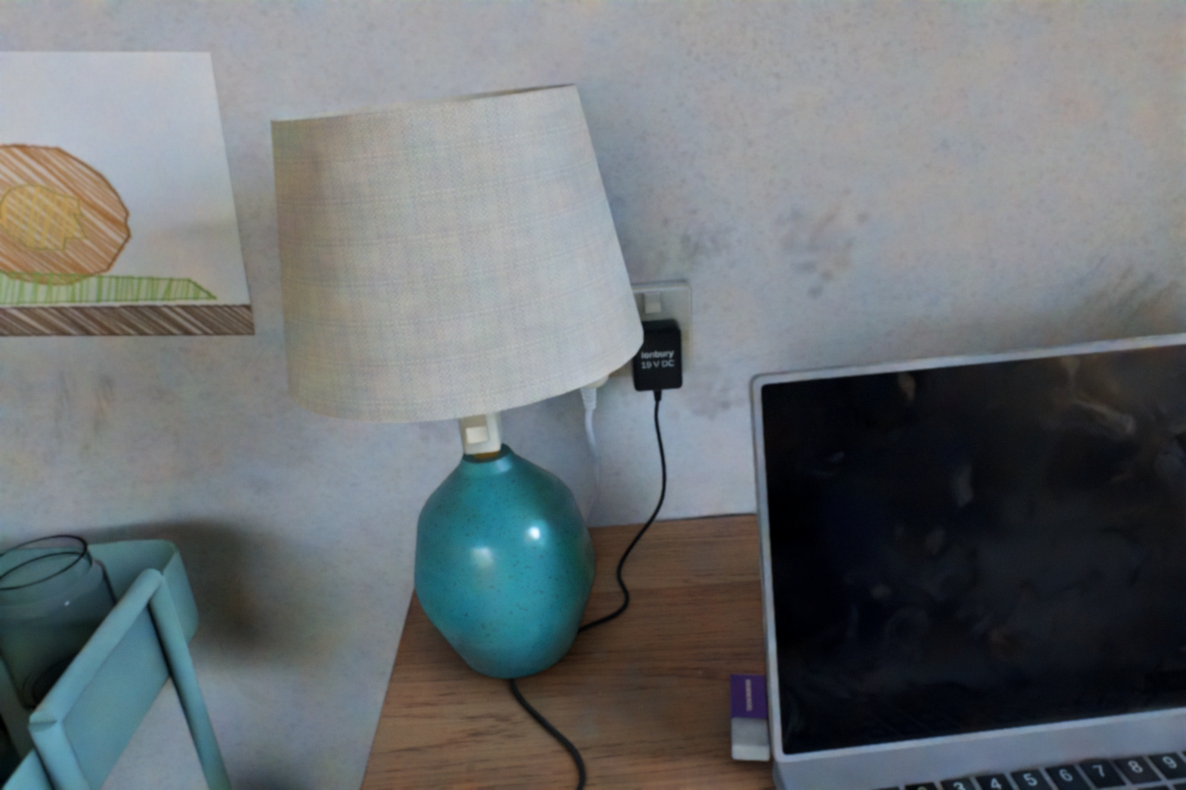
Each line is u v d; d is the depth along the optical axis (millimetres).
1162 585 485
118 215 646
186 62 606
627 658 597
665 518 769
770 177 653
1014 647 484
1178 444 474
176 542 761
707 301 690
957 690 485
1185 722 493
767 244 674
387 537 766
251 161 635
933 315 702
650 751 520
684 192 655
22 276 661
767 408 455
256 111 621
